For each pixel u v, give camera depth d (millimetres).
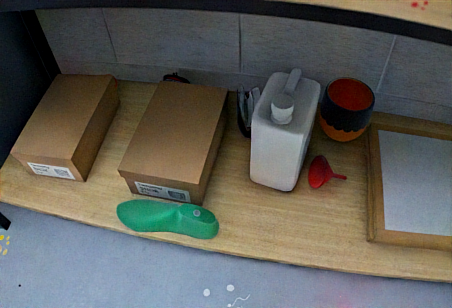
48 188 965
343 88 1012
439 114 1075
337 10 270
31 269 997
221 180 967
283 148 795
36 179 984
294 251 839
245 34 1007
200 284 973
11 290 953
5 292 948
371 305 912
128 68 1211
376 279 957
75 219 907
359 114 902
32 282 972
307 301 932
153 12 1001
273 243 854
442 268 785
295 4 275
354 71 1028
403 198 860
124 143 1055
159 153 877
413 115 1108
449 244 777
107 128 1083
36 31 1079
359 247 836
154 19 1022
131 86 1208
